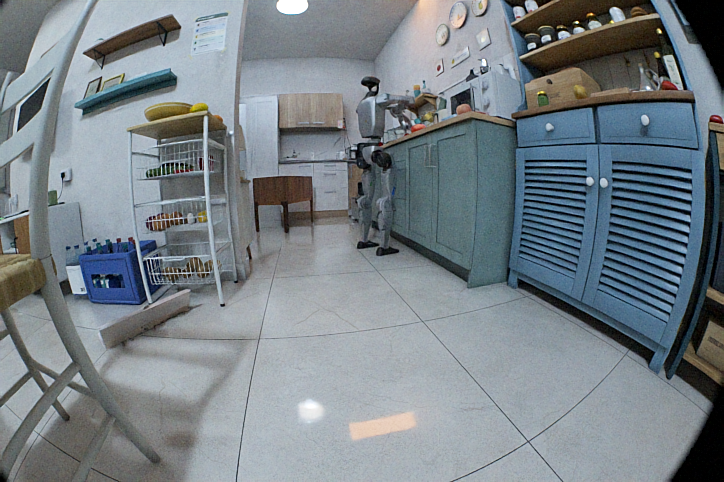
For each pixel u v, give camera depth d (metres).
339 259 1.715
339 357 0.719
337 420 0.481
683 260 0.208
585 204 0.640
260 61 3.552
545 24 0.675
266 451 0.385
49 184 0.970
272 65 3.605
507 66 1.058
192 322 0.883
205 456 0.342
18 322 0.495
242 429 0.436
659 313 0.288
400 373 0.631
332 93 3.584
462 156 1.103
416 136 1.541
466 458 0.332
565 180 0.722
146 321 0.765
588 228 0.630
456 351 0.696
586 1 0.337
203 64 1.062
